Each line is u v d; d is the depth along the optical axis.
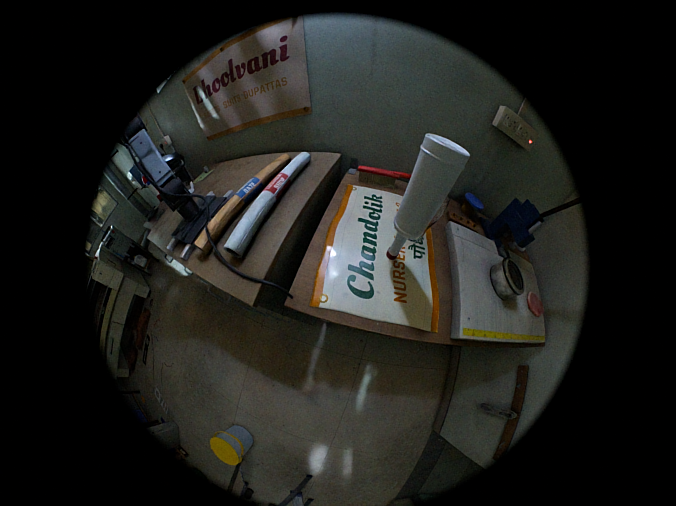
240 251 0.258
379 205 0.458
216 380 0.745
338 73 0.221
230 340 0.924
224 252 0.289
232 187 0.424
